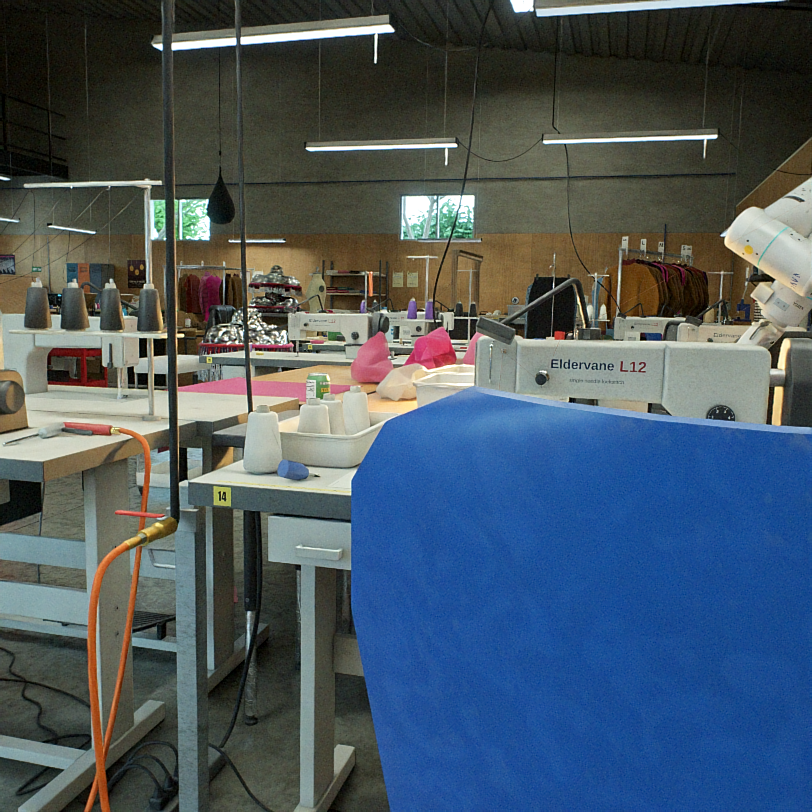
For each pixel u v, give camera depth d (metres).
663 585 0.340
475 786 0.436
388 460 0.414
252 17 15.217
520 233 15.092
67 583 2.957
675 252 14.412
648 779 0.373
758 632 0.327
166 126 1.302
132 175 17.045
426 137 15.335
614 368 1.255
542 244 14.999
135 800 1.683
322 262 15.638
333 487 1.249
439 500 0.395
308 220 16.146
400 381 2.934
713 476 0.317
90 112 17.125
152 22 16.512
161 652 2.394
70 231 17.597
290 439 1.404
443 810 0.462
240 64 1.609
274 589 2.940
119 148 17.049
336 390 2.817
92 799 1.533
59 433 1.664
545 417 0.354
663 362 1.237
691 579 0.334
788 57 12.950
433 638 0.422
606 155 14.531
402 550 0.420
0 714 2.019
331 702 1.657
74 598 1.864
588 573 0.356
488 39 14.351
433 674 0.431
